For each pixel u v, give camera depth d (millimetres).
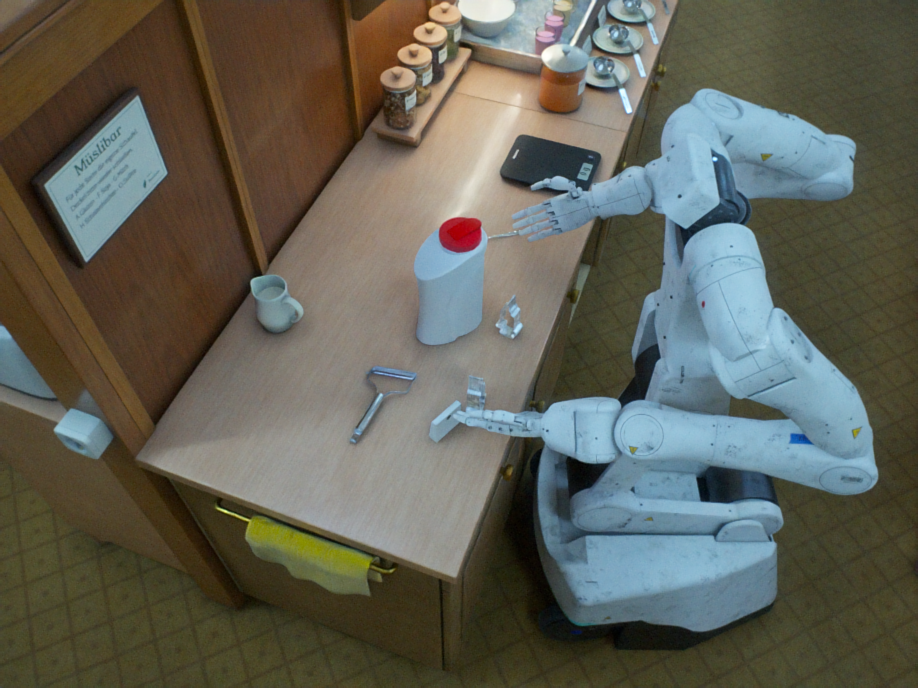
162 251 1325
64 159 1026
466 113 2023
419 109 1949
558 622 1917
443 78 2019
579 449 1232
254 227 1570
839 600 2121
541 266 1696
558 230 1672
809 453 1130
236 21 1335
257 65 1437
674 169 1096
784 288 2814
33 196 1020
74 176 1051
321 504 1348
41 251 1041
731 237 1067
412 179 1863
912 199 3117
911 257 2919
